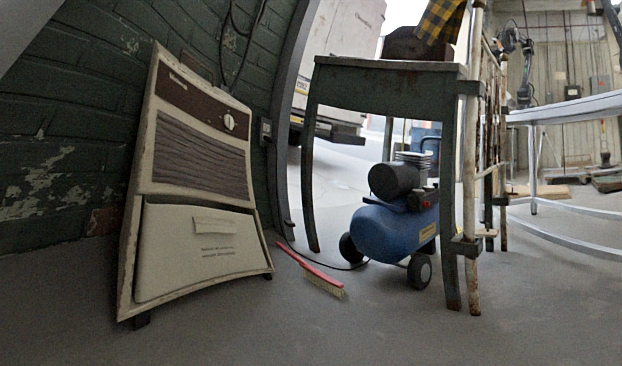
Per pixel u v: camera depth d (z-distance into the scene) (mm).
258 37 574
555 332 248
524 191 1951
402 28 887
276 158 448
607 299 395
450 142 614
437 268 594
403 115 655
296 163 1457
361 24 2722
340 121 2162
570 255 778
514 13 5482
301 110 1701
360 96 680
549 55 4948
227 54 408
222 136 183
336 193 1155
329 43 2129
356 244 433
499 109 1119
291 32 728
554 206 1307
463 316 306
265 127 493
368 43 2838
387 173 656
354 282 297
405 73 721
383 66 721
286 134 565
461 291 456
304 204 453
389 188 629
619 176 2176
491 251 821
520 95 1572
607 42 5028
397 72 723
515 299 438
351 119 2303
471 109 651
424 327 200
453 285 388
